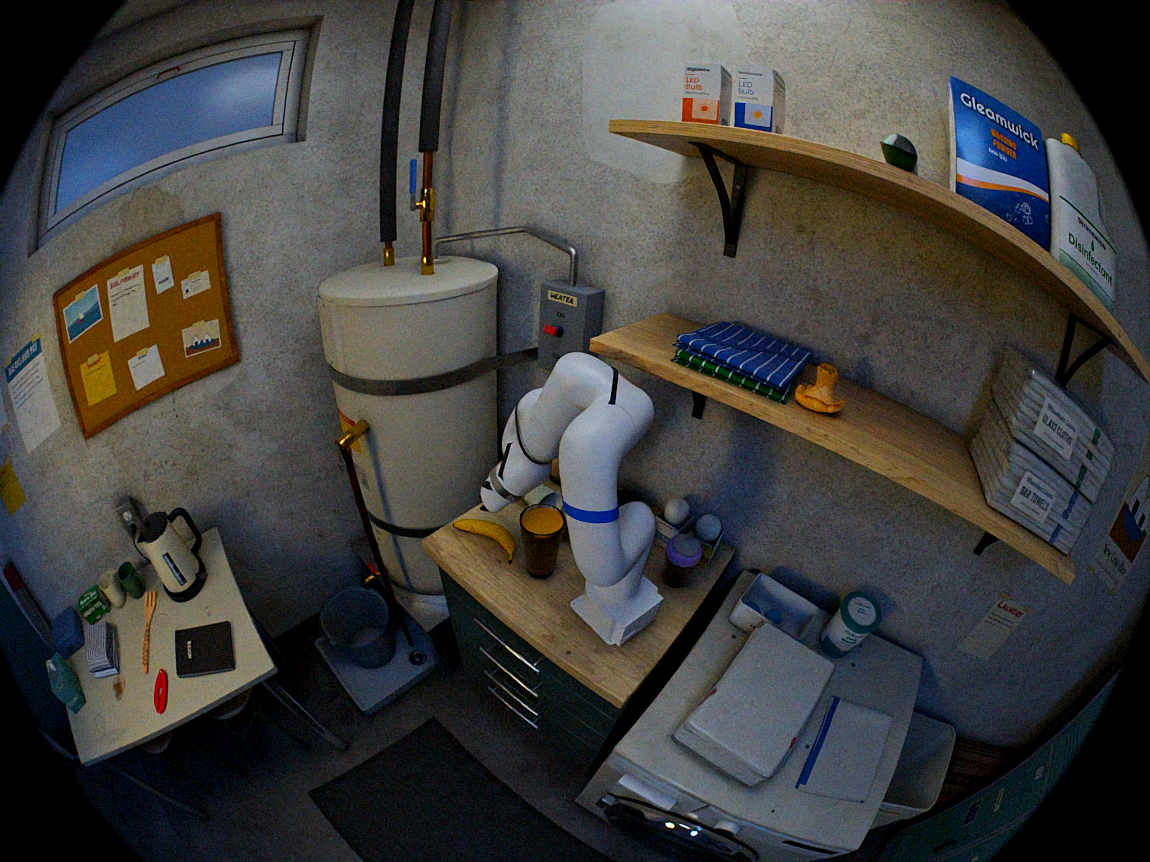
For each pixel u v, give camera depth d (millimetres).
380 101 922
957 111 233
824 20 368
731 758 491
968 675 546
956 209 268
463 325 934
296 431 1187
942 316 500
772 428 819
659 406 991
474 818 923
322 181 929
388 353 874
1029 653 373
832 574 815
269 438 1111
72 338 424
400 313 835
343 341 873
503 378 1330
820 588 847
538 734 1166
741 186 665
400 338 863
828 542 803
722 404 879
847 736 520
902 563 680
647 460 1074
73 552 481
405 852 737
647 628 784
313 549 1378
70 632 323
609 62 698
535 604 824
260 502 1142
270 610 1266
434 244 1044
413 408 956
